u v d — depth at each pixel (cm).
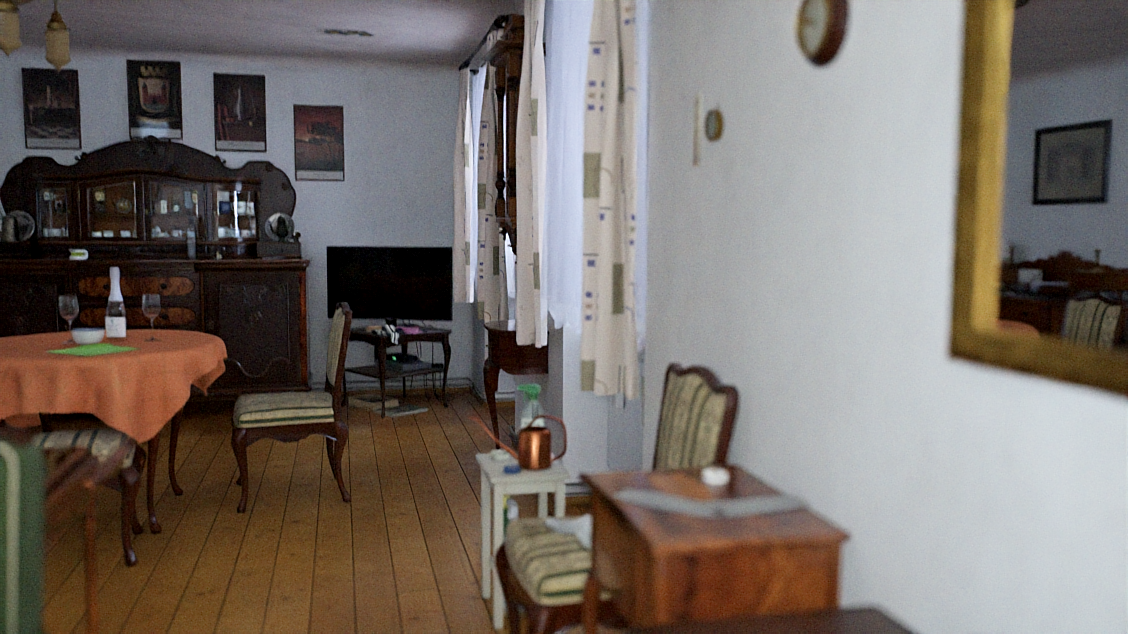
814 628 156.1
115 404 358.4
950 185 153.4
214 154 664.6
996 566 144.0
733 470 218.2
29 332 590.8
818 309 196.3
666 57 284.7
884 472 173.4
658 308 295.4
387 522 405.1
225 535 387.0
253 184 650.9
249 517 411.1
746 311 231.3
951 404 154.1
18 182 635.9
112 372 359.9
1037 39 132.9
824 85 192.5
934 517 159.0
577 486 430.9
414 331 632.2
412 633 295.5
